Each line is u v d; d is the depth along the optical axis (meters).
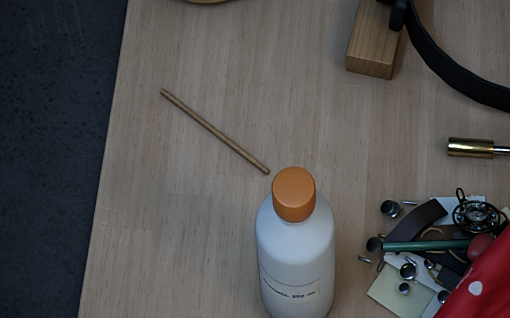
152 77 1.107
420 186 1.045
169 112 1.090
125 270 1.023
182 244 1.031
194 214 1.043
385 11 1.100
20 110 2.014
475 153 1.047
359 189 1.046
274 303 0.969
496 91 1.040
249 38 1.121
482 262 0.958
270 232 0.905
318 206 0.909
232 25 1.129
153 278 1.019
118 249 1.032
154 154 1.072
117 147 1.077
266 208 0.915
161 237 1.035
